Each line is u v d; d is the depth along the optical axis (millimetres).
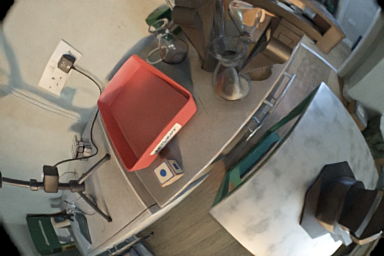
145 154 181
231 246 692
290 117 450
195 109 217
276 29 56
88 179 280
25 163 137
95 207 201
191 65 260
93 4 139
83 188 198
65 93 233
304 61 899
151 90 271
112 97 301
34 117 157
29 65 84
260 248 164
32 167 173
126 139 253
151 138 237
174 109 238
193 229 833
